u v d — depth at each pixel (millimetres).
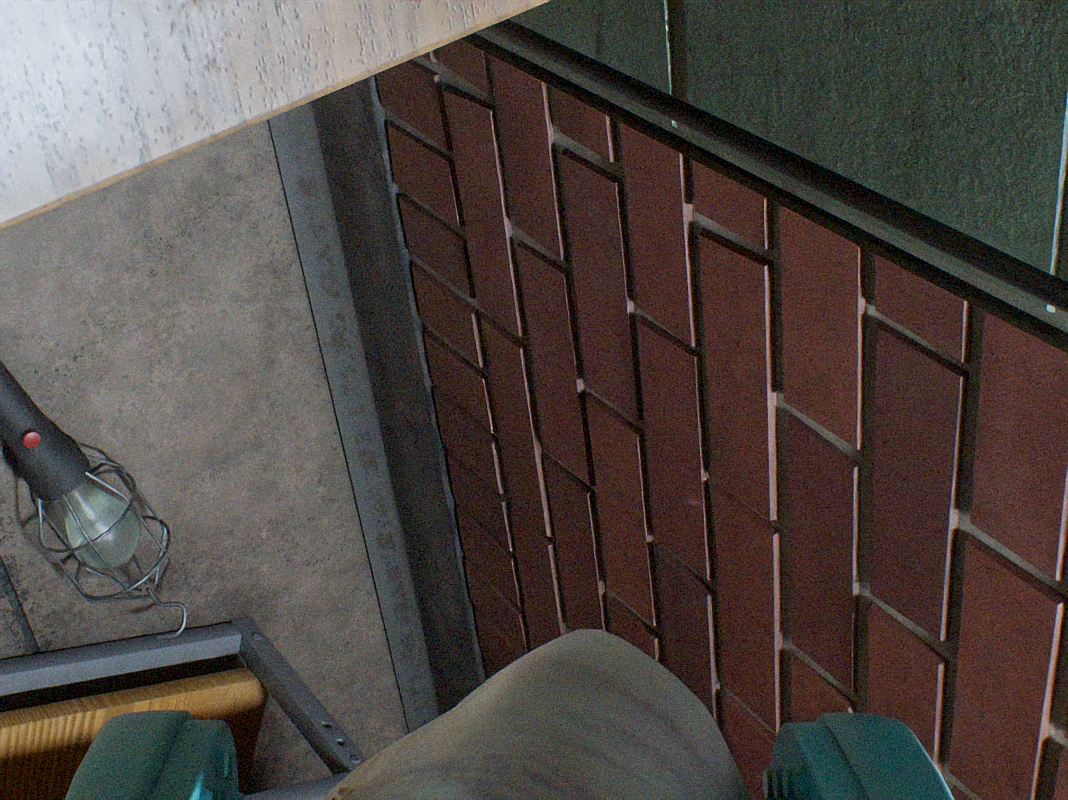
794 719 1053
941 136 558
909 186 584
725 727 1161
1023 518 765
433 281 1268
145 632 1466
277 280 1377
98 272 1274
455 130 1113
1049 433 723
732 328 915
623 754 127
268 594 1532
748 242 873
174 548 1442
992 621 820
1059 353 696
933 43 543
